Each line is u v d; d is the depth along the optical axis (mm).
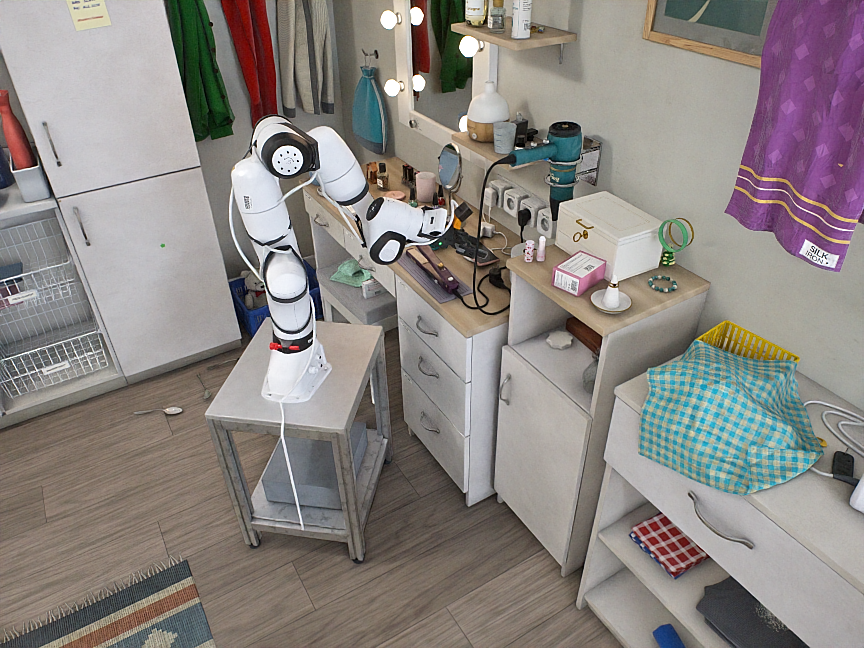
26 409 2534
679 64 1413
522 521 2035
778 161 983
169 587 1943
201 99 2572
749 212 1050
